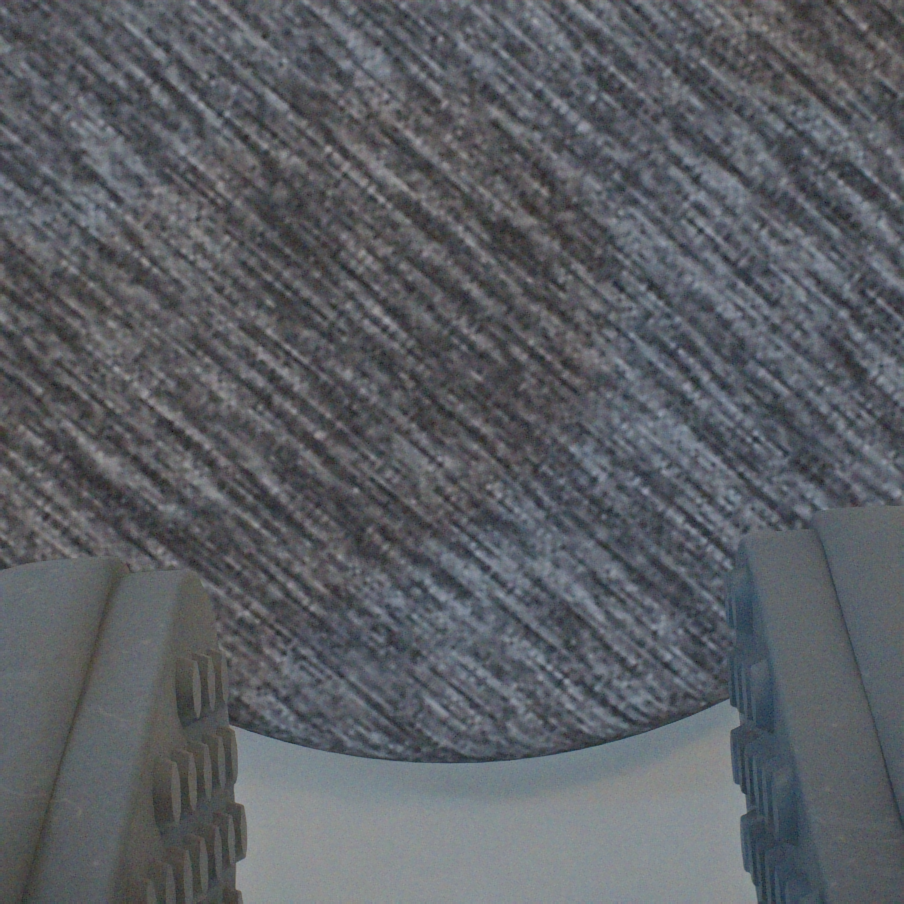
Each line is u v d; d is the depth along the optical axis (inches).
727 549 7.44
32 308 7.20
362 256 7.16
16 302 7.19
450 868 8.23
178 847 4.16
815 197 7.13
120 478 7.35
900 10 6.98
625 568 7.46
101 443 7.32
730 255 7.18
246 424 7.31
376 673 7.55
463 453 7.34
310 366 7.26
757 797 4.23
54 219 7.12
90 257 7.16
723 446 7.35
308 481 7.36
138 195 7.10
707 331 7.24
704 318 7.23
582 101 7.04
